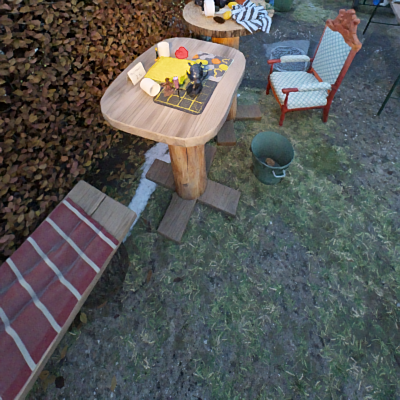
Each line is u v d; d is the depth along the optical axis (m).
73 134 1.238
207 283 1.219
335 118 2.073
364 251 1.297
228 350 1.035
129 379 0.984
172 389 0.959
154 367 1.007
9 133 1.015
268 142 1.715
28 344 0.779
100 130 1.413
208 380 0.973
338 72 1.781
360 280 1.201
